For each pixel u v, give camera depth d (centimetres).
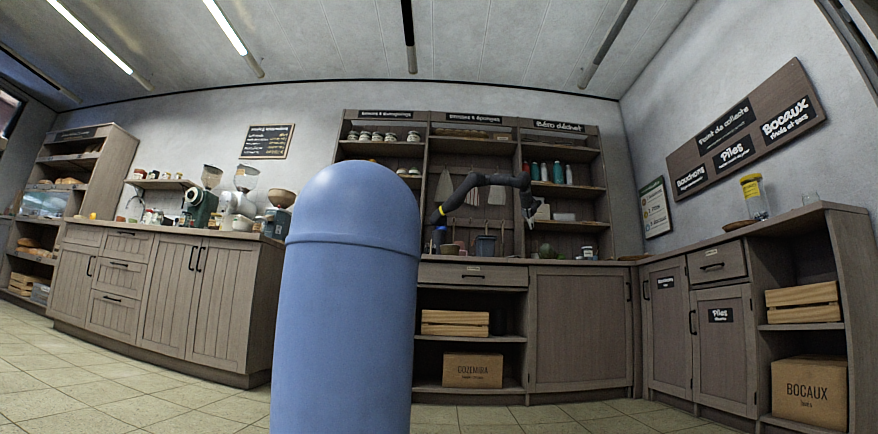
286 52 225.5
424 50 229.6
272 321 169.4
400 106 257.5
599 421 127.6
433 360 197.7
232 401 119.3
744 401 88.2
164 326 141.1
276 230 194.7
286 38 210.8
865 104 65.5
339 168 90.4
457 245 184.5
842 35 72.9
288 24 197.6
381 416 73.2
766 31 107.2
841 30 72.8
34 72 164.2
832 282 64.2
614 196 240.7
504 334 186.1
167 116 251.5
